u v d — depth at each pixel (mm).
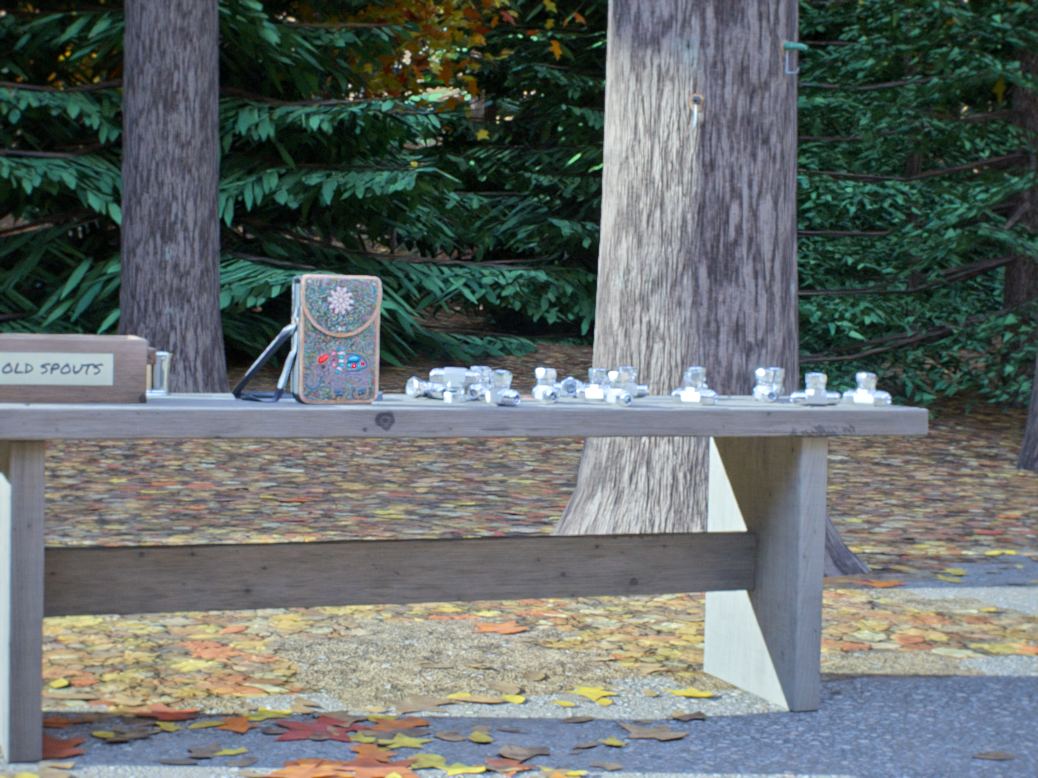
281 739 2387
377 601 2529
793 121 3975
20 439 2201
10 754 2235
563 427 2451
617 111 3940
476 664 2911
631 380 2755
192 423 2273
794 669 2624
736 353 3875
